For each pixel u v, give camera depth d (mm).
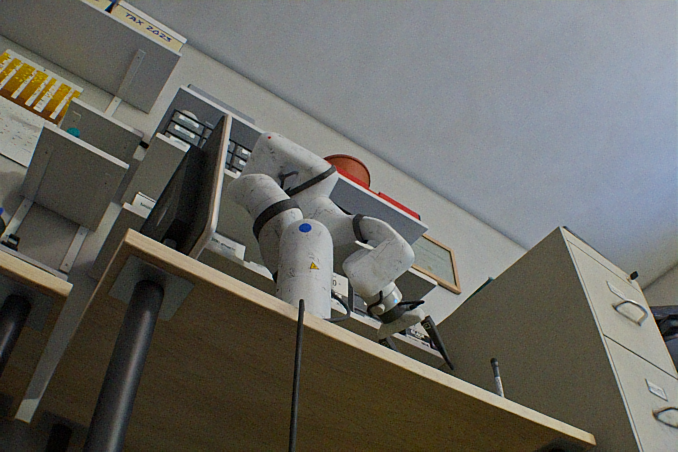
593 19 2184
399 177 2654
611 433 1045
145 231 1053
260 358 819
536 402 1250
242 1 2151
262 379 855
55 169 1277
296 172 1333
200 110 1631
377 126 2544
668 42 2233
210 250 1262
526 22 2206
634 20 2176
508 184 2758
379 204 1870
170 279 705
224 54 2302
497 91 2422
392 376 850
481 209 2863
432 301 2170
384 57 2321
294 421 619
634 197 2808
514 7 2165
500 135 2572
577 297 1289
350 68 2354
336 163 1976
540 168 2693
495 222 2921
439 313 2148
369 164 2554
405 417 931
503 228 2948
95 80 1744
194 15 2183
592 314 1228
